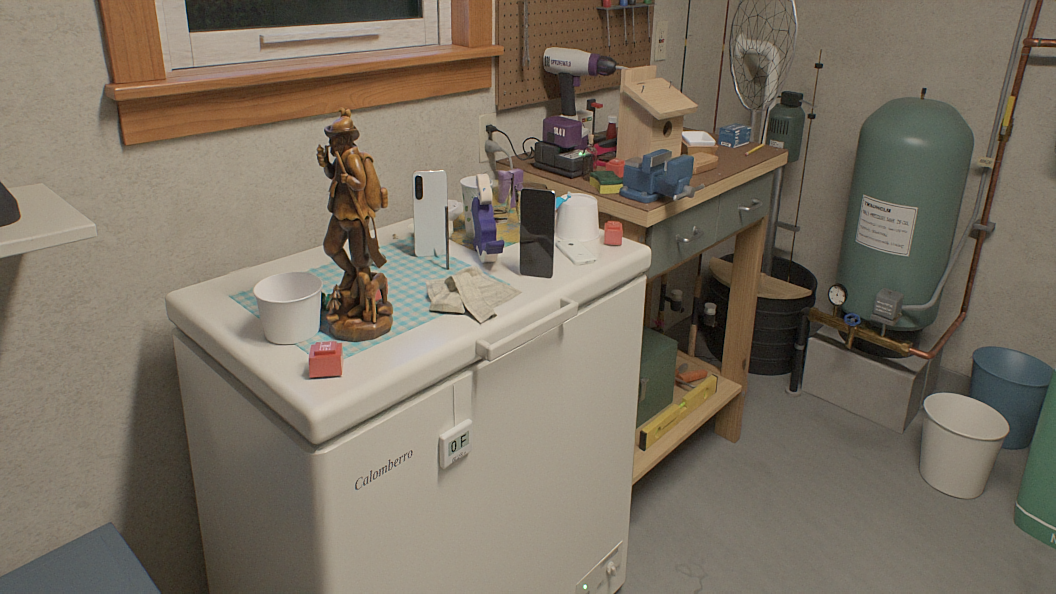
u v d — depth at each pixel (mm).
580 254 1655
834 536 2281
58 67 1312
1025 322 2793
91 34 1336
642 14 2524
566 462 1674
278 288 1339
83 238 1153
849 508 2396
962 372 2980
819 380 2946
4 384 1363
